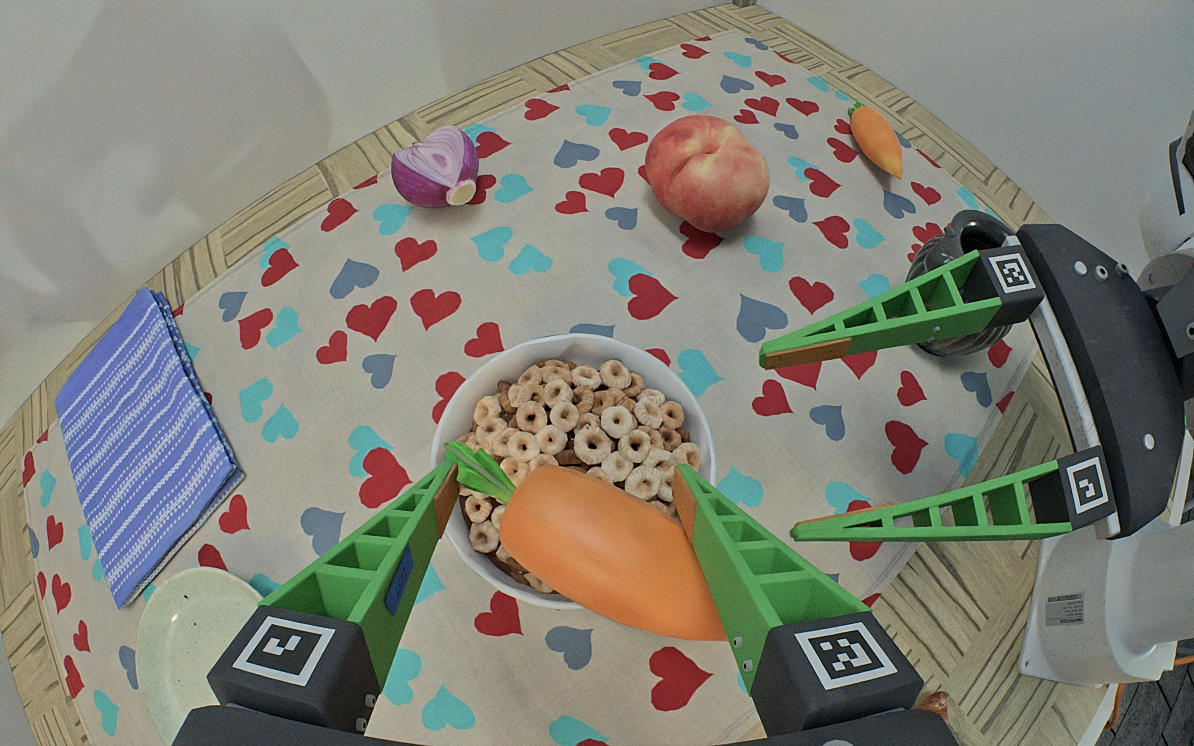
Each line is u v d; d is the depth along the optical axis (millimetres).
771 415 317
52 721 162
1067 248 132
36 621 203
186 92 277
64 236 259
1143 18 195
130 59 218
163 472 271
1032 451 304
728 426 313
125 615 227
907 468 300
